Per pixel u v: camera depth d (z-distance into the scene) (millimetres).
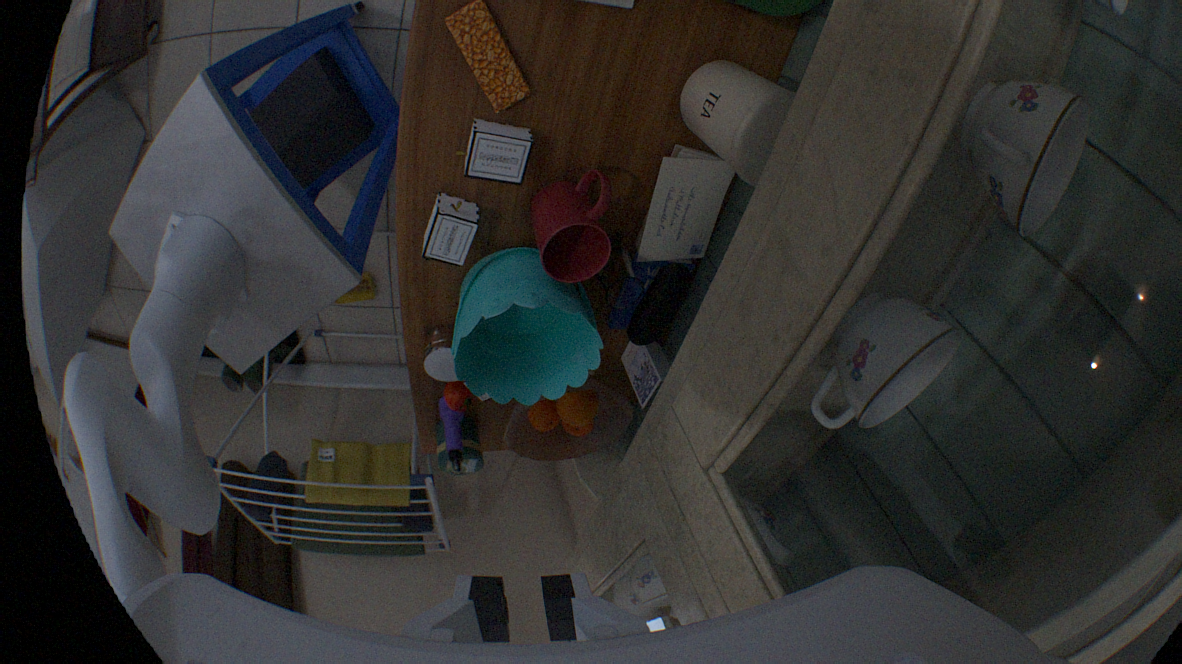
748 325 209
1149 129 146
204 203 338
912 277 272
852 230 155
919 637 51
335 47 759
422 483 733
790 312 184
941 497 302
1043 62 193
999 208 179
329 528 826
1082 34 187
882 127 142
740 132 402
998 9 95
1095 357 194
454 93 403
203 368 1117
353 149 932
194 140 290
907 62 129
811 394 321
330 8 830
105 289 665
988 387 282
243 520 767
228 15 645
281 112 703
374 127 927
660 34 449
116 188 528
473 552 1199
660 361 720
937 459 316
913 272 268
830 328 166
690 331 291
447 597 1016
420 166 434
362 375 1581
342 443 773
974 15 103
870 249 150
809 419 360
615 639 68
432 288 535
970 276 310
